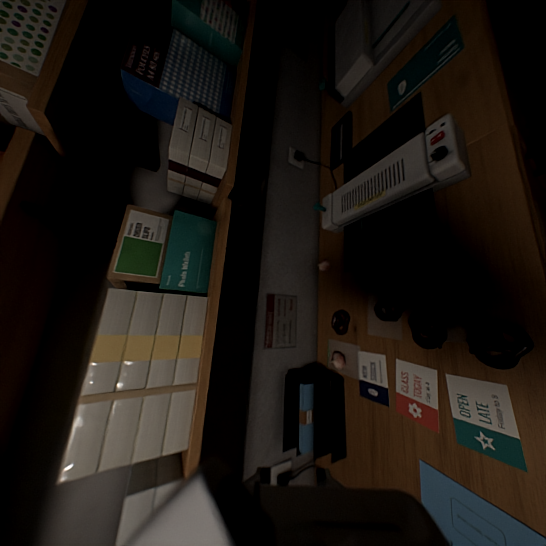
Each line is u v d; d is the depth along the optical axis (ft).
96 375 1.100
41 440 1.439
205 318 1.449
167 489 1.174
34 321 1.378
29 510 1.365
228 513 0.256
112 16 1.653
